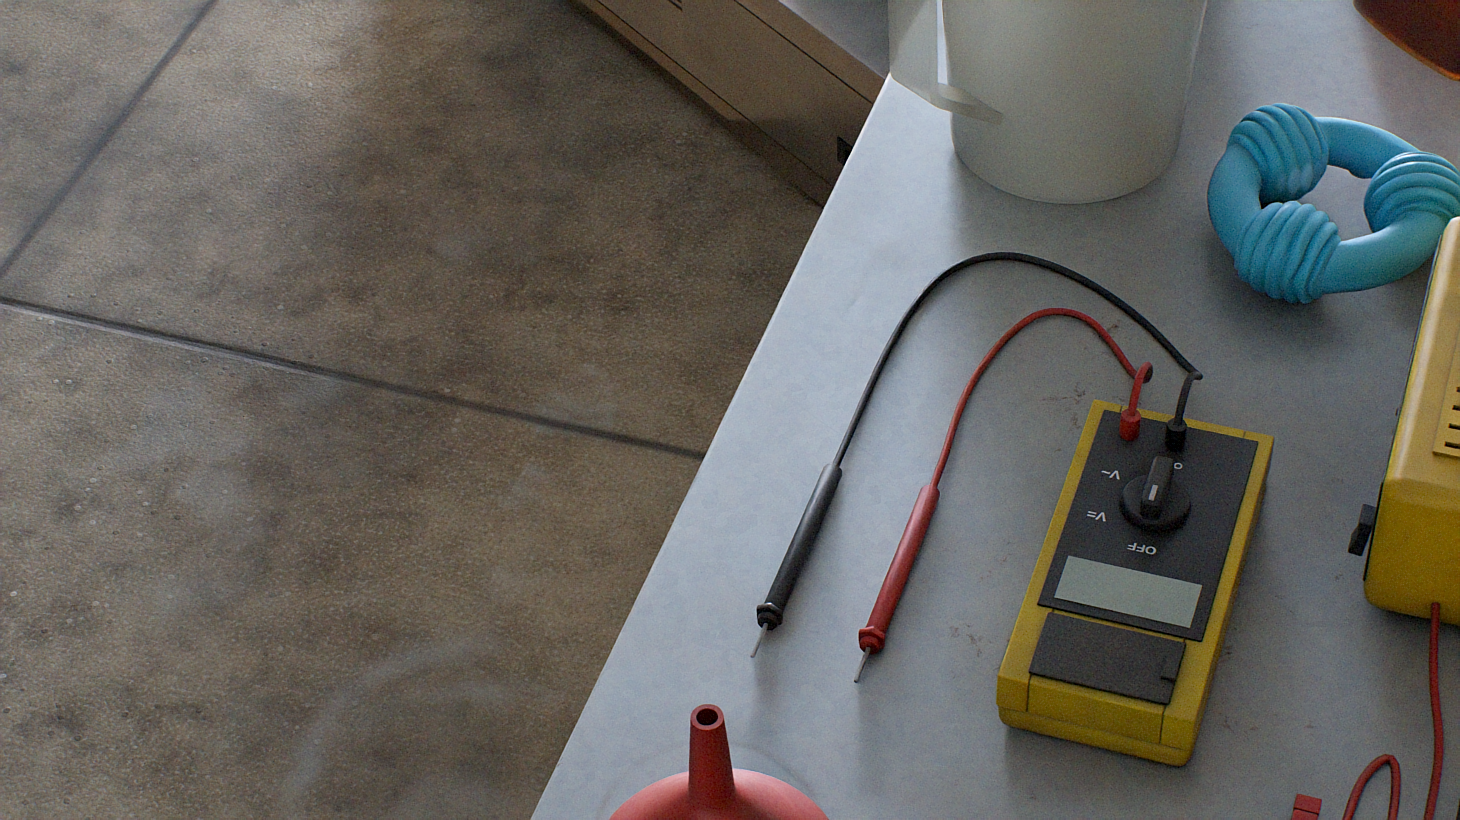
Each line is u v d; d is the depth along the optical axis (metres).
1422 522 1.101
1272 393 1.249
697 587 1.177
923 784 1.097
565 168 2.732
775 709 1.128
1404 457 1.107
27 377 2.543
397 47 2.884
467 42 2.886
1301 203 1.342
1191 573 1.126
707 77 2.725
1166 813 1.083
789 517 1.204
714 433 2.458
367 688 2.261
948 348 1.277
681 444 2.450
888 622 1.151
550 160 2.742
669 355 2.533
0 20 2.944
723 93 2.713
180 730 2.236
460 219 2.682
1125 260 1.317
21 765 2.217
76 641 2.309
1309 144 1.312
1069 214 1.342
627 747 1.116
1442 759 1.093
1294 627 1.149
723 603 1.170
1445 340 1.154
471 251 2.647
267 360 2.548
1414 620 1.149
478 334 2.563
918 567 1.181
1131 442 1.180
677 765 1.109
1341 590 1.163
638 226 2.665
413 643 2.294
